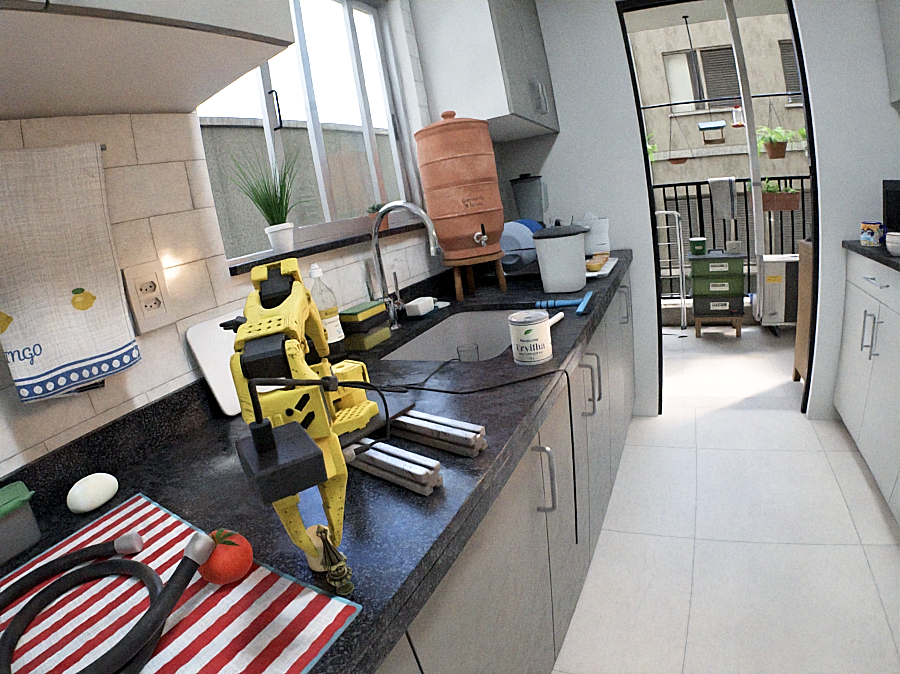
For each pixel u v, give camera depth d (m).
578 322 0.983
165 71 0.516
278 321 0.335
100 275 0.542
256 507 0.480
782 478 1.472
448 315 1.326
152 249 0.686
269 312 0.372
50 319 0.467
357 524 0.431
